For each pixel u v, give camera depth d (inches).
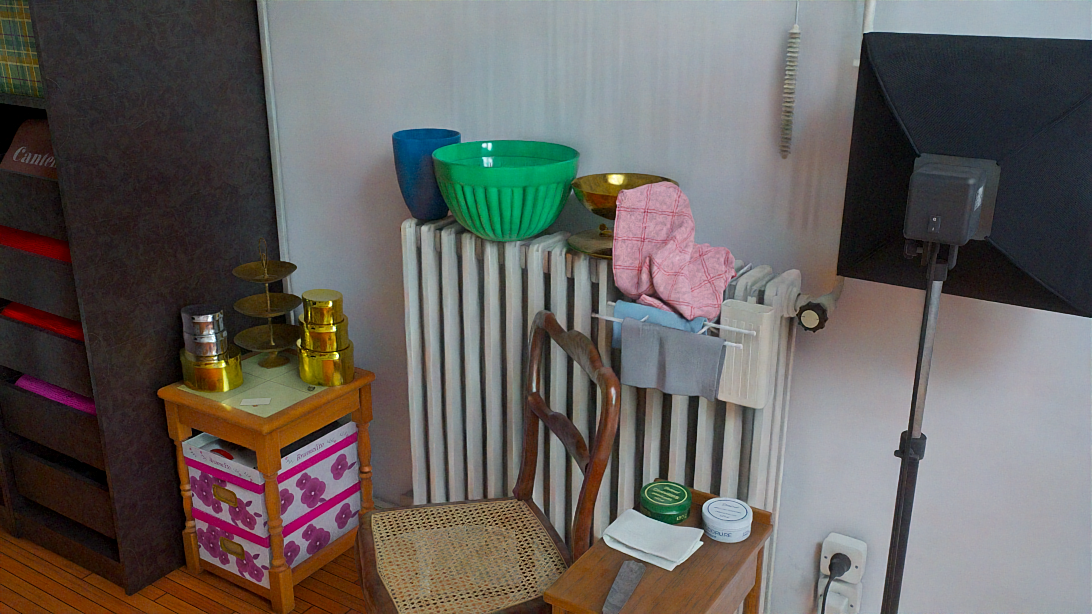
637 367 68.25
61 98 81.58
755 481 72.10
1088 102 51.10
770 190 73.73
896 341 71.80
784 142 70.83
